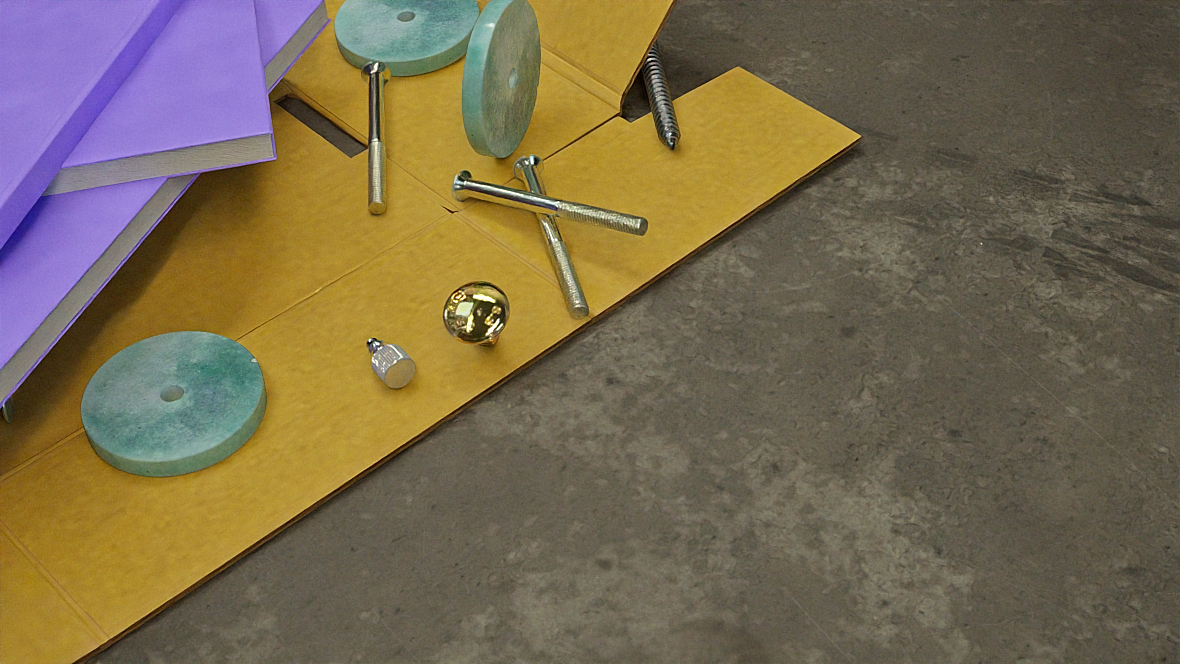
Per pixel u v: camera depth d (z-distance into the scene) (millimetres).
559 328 543
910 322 545
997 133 609
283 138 615
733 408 522
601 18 629
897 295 554
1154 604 468
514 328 544
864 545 485
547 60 637
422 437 518
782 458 508
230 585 482
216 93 548
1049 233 572
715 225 573
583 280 558
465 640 467
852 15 661
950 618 467
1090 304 548
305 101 632
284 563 487
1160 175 591
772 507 495
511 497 501
